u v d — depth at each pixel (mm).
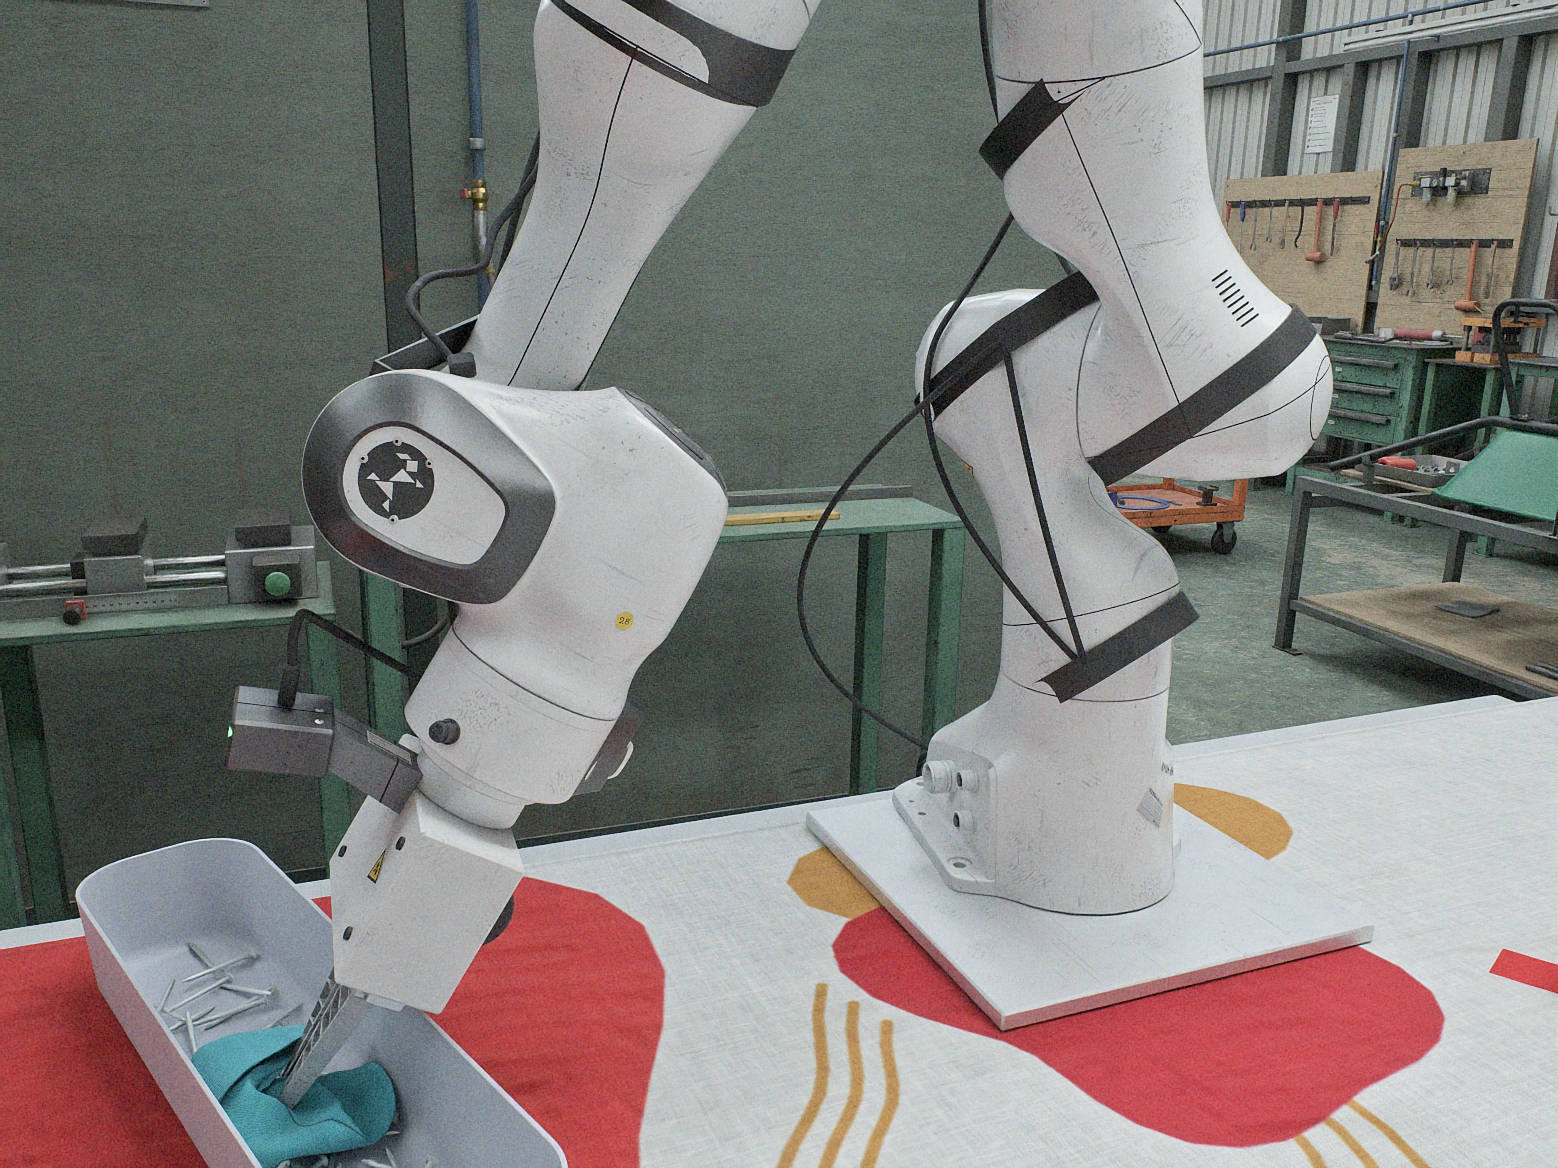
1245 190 7610
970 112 2543
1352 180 6838
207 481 2234
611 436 540
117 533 1653
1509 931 822
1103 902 808
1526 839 952
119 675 2267
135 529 1677
